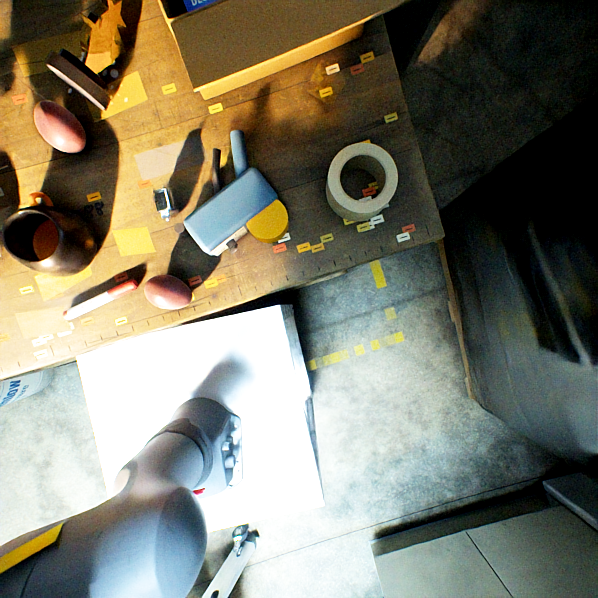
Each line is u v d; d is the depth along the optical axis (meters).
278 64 0.489
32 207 0.448
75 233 0.464
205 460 0.496
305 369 1.267
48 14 0.500
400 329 1.401
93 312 0.516
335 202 0.473
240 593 1.440
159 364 0.630
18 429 1.411
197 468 0.468
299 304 1.396
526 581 1.048
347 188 0.510
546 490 1.369
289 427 0.635
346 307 1.397
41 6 0.500
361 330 1.401
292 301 1.395
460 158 1.376
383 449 1.420
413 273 1.393
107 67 0.503
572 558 1.080
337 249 0.514
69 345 0.518
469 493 1.428
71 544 0.274
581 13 1.359
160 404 0.633
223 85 0.488
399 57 1.001
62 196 0.509
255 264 0.514
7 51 0.502
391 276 1.393
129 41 0.502
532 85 1.367
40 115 0.447
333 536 1.433
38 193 0.458
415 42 0.989
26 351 0.518
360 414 1.414
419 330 1.402
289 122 0.506
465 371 1.384
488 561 1.137
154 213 0.511
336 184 0.463
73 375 1.404
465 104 1.368
